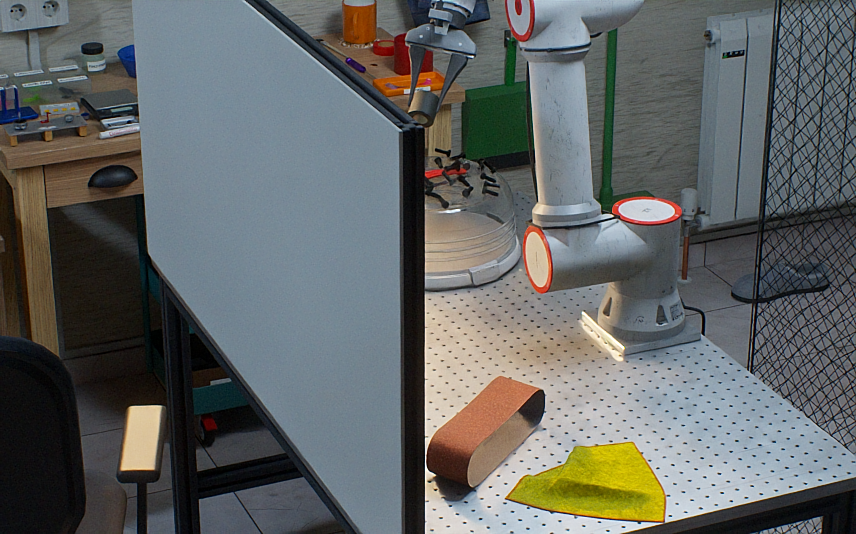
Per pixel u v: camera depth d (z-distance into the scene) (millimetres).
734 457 3124
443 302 3632
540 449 3150
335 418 2953
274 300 3132
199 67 3294
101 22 4537
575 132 3326
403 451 2720
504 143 5037
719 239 5450
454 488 3044
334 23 4762
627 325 3451
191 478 4005
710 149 5225
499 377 3219
